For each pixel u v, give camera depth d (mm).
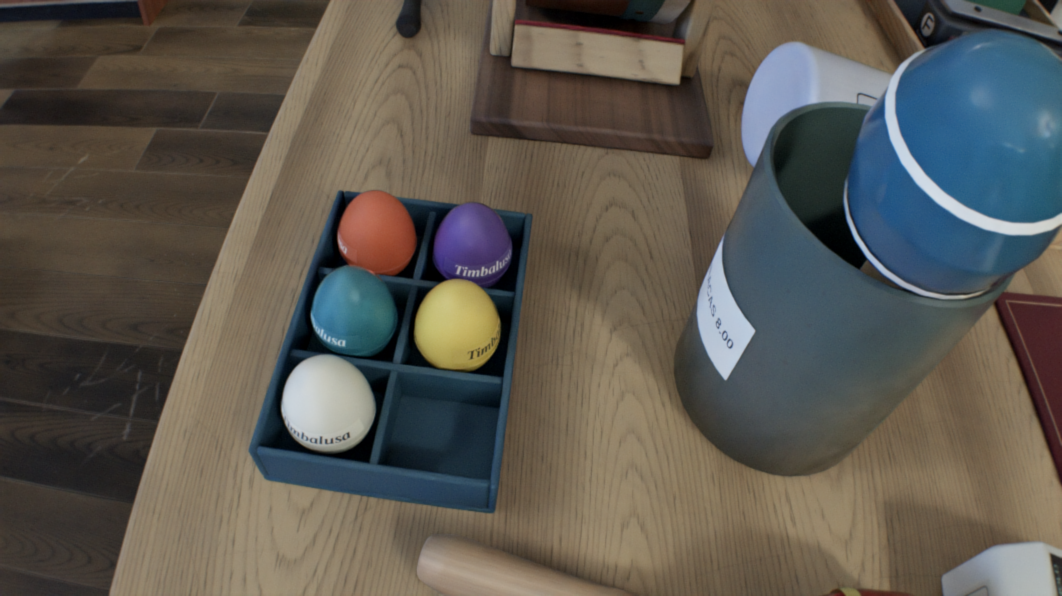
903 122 181
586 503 339
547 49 491
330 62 525
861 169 205
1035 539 343
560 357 387
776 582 322
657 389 381
